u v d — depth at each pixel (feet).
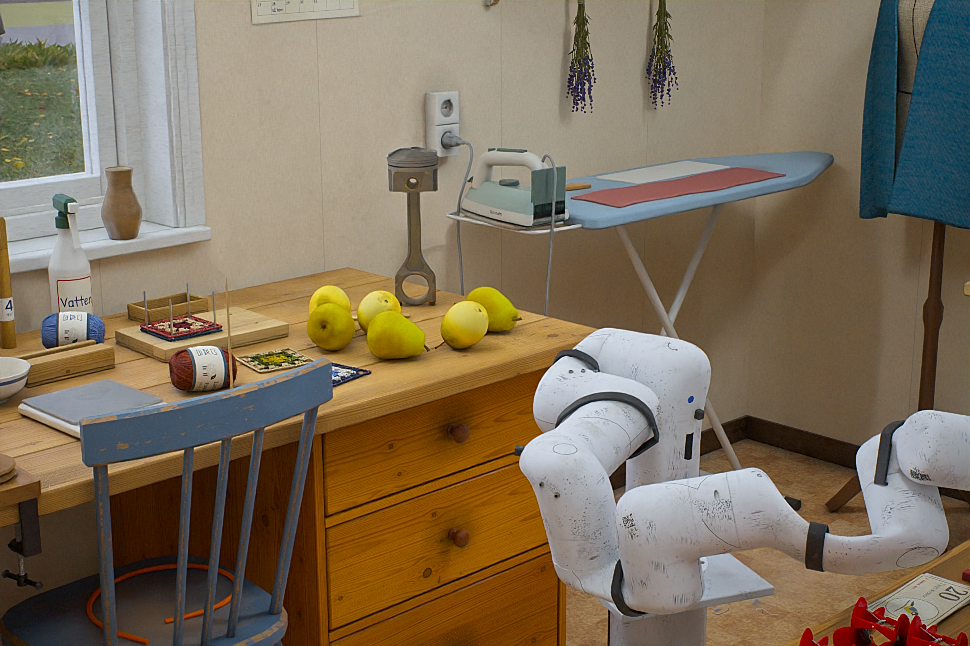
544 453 5.379
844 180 13.071
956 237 12.392
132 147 9.490
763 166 12.177
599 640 10.302
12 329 8.398
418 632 8.380
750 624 10.528
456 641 8.618
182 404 6.390
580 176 12.035
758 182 11.419
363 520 7.922
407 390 7.638
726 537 5.045
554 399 6.001
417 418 8.062
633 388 5.919
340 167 10.285
